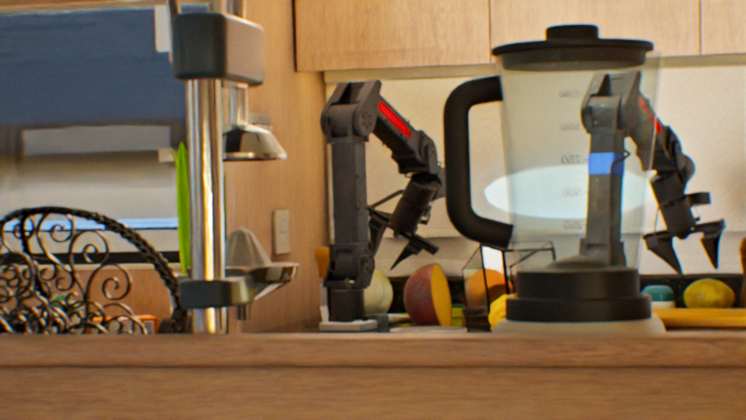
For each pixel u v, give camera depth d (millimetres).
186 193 3598
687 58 3495
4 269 2008
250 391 1420
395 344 1378
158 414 1439
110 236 6211
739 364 1315
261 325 3281
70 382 1458
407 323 3386
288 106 3478
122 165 6307
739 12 3292
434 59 3436
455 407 1379
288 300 3452
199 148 1555
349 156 3226
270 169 3354
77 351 1443
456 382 1378
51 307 1812
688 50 3316
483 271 3226
